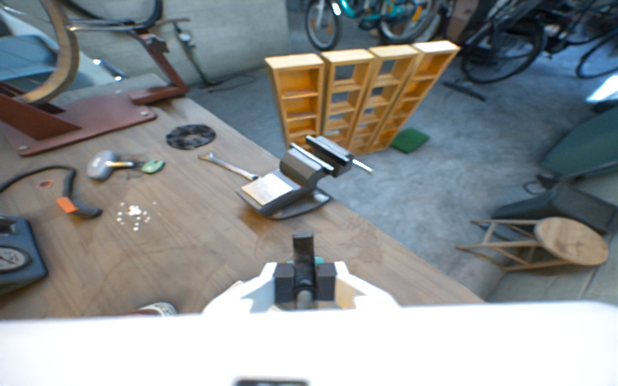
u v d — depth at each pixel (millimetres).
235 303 62
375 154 1626
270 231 345
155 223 341
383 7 1100
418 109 2017
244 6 1736
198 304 280
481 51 2138
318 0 1265
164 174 398
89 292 280
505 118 2020
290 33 2892
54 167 386
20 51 740
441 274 322
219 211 361
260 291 74
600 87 2525
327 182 1439
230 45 1930
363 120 1151
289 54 2389
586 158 1438
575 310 53
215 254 319
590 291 774
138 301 277
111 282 288
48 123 398
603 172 1438
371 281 310
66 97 513
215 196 377
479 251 1217
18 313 262
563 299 811
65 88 400
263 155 442
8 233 284
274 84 744
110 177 387
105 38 1418
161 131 465
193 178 397
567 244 825
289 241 338
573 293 807
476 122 1953
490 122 1966
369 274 316
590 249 818
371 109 1969
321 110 1001
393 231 1257
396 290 305
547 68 2748
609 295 721
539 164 1675
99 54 1466
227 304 61
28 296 273
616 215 960
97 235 324
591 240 841
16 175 368
